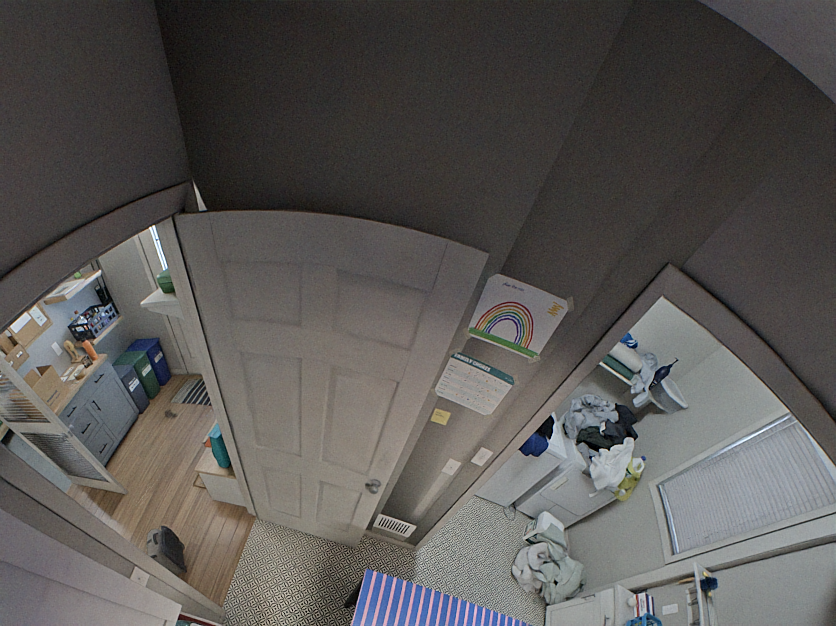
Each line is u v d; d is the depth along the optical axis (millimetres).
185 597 1444
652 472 1334
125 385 2183
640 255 237
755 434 621
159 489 2417
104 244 289
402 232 354
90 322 1481
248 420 1217
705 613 842
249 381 978
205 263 502
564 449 1592
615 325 387
